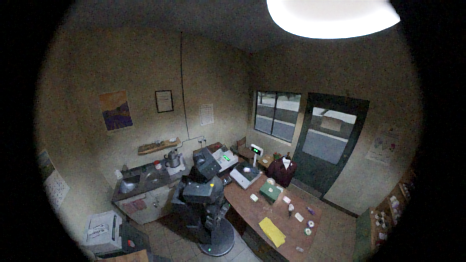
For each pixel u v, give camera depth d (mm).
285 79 1601
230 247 710
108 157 840
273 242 446
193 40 1255
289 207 702
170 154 1218
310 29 196
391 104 387
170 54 1125
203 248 680
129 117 985
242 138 2444
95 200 452
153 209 963
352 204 750
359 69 664
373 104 599
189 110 1538
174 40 1091
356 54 636
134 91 965
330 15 134
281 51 1510
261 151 1102
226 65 1764
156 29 890
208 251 652
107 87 727
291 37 1167
